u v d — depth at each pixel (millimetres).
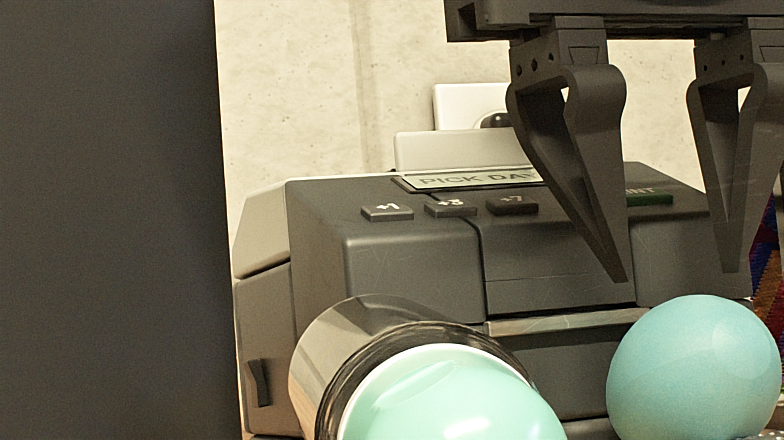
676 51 1015
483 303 583
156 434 436
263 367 708
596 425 590
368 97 932
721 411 517
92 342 425
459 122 936
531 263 590
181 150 458
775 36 562
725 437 524
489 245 586
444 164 679
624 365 538
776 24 564
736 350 517
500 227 590
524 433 303
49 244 419
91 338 425
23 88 420
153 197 447
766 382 521
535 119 558
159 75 456
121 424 427
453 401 305
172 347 444
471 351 343
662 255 606
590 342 593
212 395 453
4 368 403
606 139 532
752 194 558
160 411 438
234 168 897
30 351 410
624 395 538
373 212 592
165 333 443
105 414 424
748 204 558
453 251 582
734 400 516
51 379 413
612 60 996
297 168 910
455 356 332
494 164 686
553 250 593
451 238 582
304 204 623
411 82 944
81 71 435
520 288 587
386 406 315
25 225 414
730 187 575
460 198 630
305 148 914
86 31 438
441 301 578
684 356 520
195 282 454
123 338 432
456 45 958
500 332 576
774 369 525
